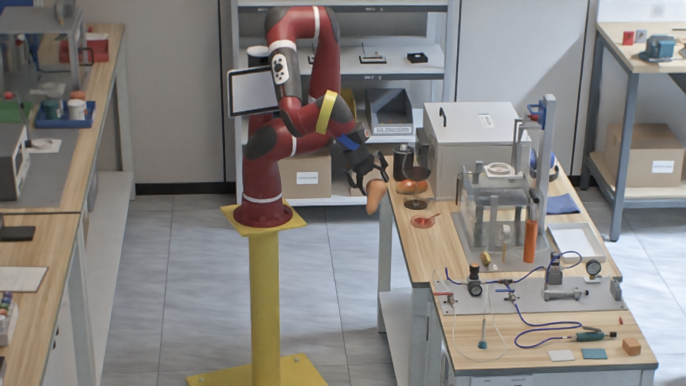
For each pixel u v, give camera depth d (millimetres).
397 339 4995
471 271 4062
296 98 4045
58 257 4004
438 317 3979
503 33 6379
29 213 4284
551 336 3865
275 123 4350
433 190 4773
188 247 6070
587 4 6359
